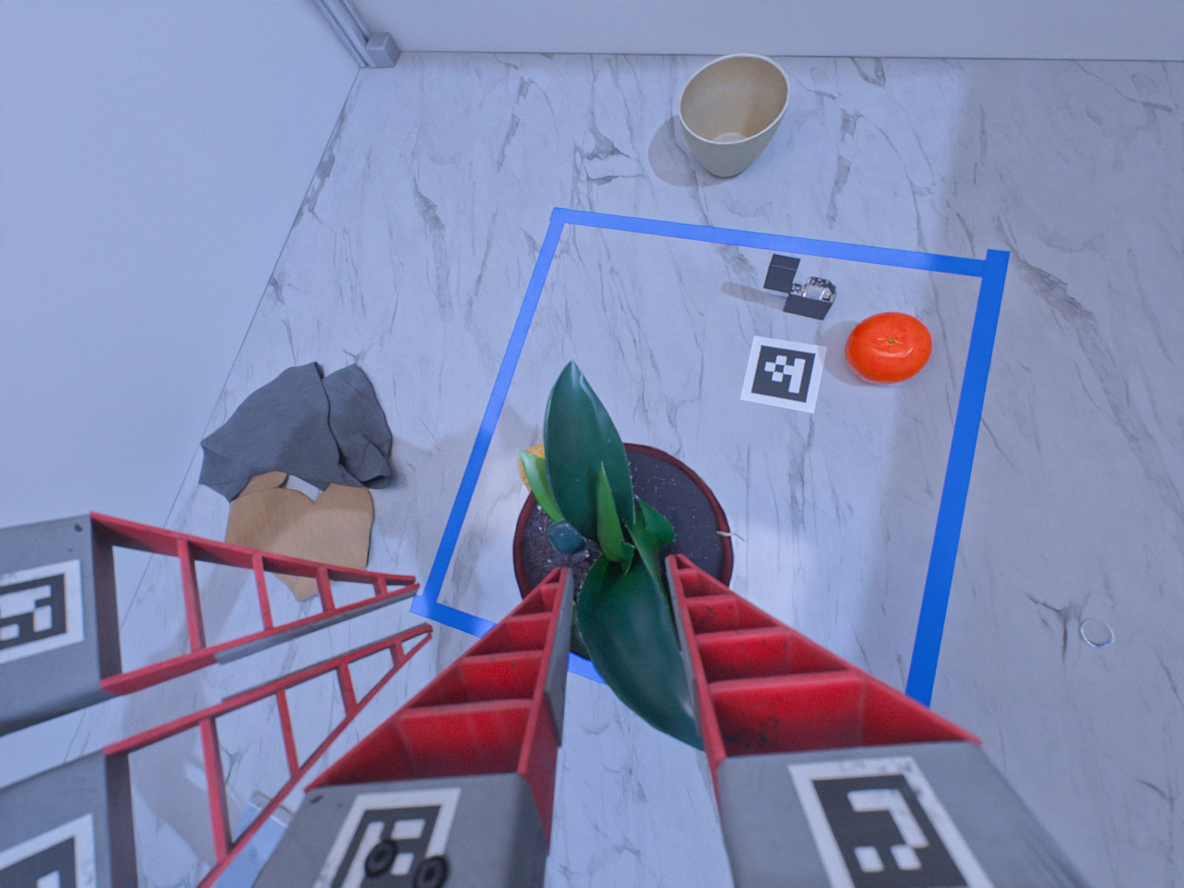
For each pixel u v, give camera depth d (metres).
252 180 0.560
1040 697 0.341
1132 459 0.359
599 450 0.152
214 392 0.577
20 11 0.369
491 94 0.589
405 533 0.486
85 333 0.452
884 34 0.458
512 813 0.072
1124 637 0.337
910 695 0.359
